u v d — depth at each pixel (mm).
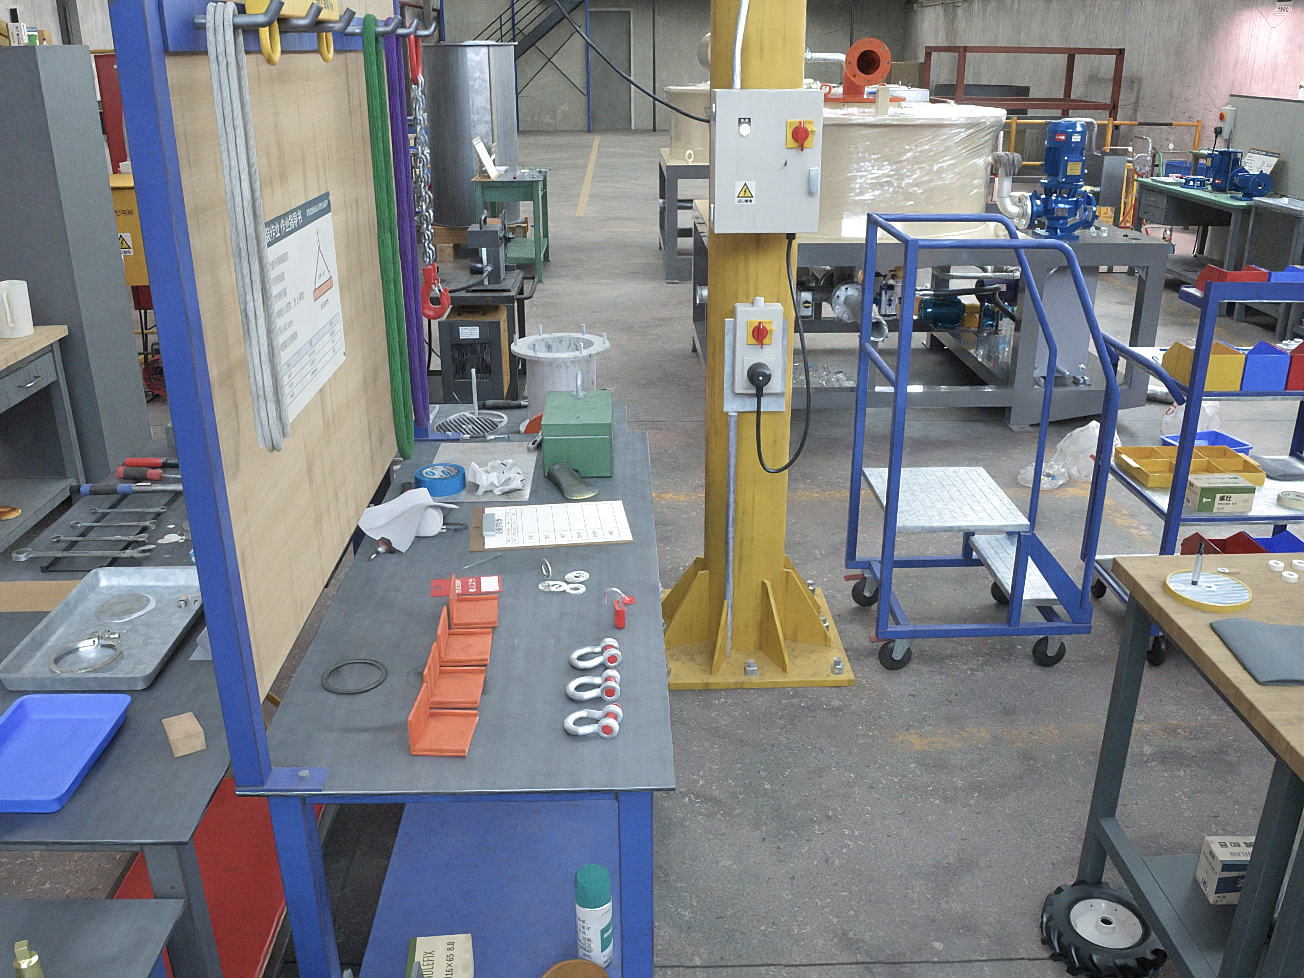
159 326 1261
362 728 1639
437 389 5695
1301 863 1596
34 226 4113
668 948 2290
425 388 2472
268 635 1554
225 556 1371
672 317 7658
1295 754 1566
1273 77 10793
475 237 5266
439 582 2087
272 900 2260
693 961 2256
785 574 3369
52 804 1437
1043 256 5113
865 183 5072
